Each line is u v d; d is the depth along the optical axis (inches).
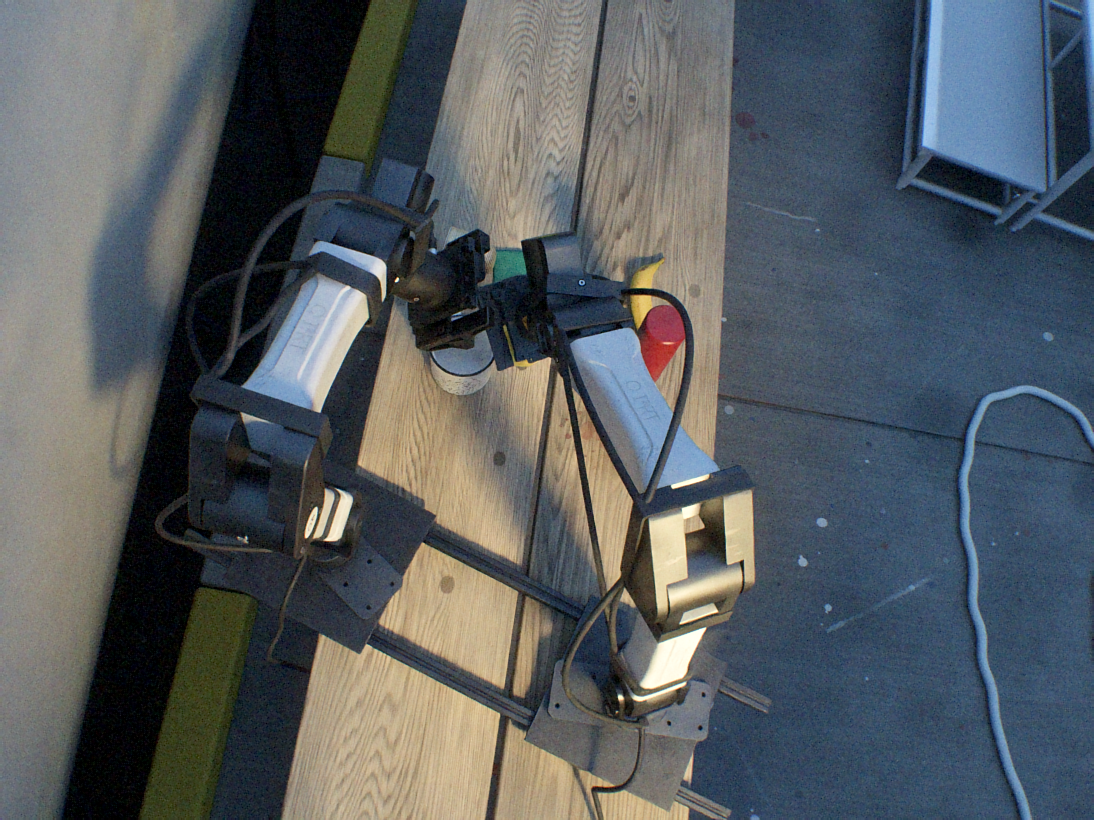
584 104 52.46
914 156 88.40
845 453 74.21
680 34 55.86
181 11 31.10
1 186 19.74
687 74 54.57
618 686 33.84
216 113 42.31
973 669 68.44
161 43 29.37
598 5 55.87
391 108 81.52
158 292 35.77
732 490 24.20
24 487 23.57
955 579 71.19
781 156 85.74
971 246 84.92
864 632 68.43
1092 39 77.01
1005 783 65.23
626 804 37.92
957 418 77.10
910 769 64.76
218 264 140.37
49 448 25.11
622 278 48.11
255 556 38.83
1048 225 87.62
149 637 117.61
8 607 23.53
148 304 34.25
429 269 31.86
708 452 44.86
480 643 39.75
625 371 27.76
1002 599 71.07
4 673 23.83
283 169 148.83
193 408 130.76
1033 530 73.91
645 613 26.29
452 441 43.23
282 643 62.33
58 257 23.66
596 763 37.45
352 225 27.22
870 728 65.59
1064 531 74.30
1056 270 85.45
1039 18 88.92
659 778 37.54
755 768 63.39
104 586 35.73
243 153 149.03
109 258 27.92
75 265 24.98
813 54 91.99
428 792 37.05
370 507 40.39
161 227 34.00
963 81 83.03
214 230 142.62
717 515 25.02
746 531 25.01
